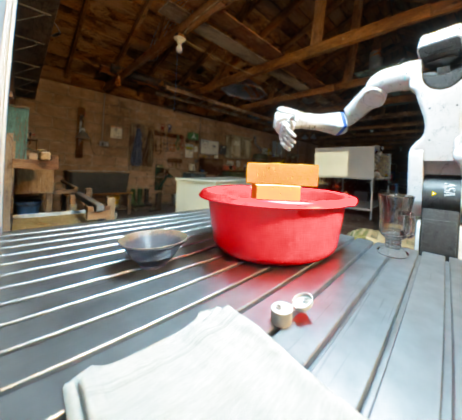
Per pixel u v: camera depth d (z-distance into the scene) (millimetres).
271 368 194
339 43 2351
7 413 147
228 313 265
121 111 4406
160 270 398
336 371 204
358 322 276
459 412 163
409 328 265
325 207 399
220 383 178
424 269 440
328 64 5418
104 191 3763
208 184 1563
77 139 3859
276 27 4011
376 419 160
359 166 4473
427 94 727
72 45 3290
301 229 414
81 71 3903
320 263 460
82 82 3987
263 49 2721
